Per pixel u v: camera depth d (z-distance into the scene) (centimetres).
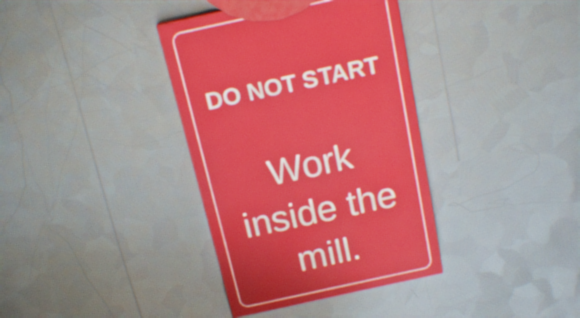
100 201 23.7
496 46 22.9
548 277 25.2
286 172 23.5
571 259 25.1
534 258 25.0
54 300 24.5
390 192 23.9
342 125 23.2
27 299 24.5
